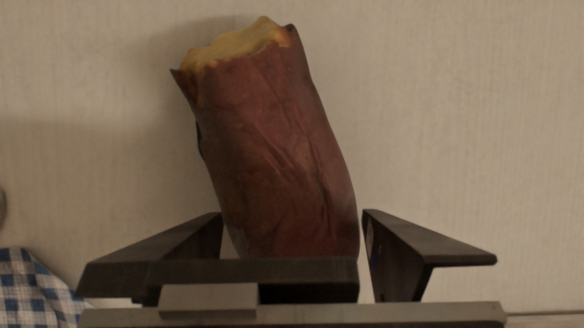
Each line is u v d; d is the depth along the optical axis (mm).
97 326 97
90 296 103
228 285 98
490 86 236
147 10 227
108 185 237
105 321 98
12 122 232
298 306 99
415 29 231
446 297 250
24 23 226
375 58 233
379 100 235
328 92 234
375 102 236
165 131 234
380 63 233
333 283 98
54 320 245
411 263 118
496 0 231
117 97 231
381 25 231
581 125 240
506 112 238
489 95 237
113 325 97
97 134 234
